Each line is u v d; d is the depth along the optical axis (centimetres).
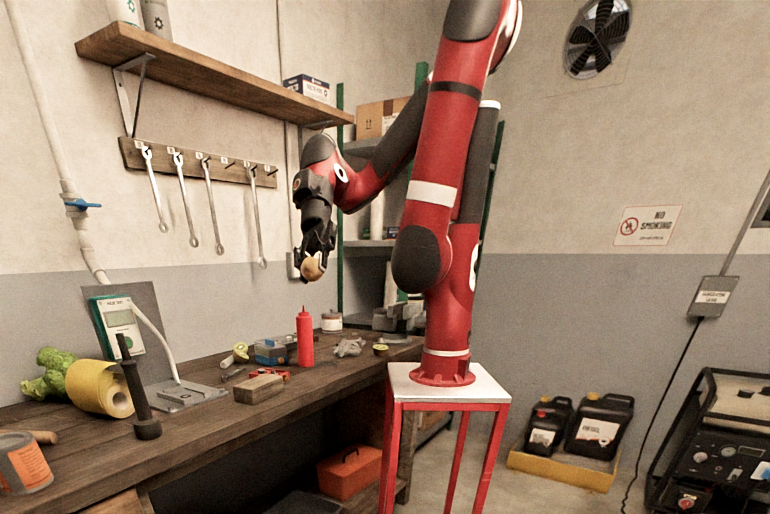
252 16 124.0
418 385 115.9
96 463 76.4
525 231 230.6
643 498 228.0
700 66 169.4
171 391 109.8
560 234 222.1
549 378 259.6
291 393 111.4
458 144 76.0
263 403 104.5
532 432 242.7
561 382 256.7
